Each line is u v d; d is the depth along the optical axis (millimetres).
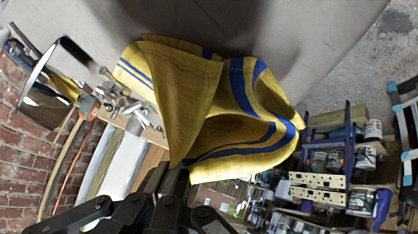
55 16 110
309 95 1487
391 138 1260
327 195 1149
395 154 1181
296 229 1489
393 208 951
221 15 74
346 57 924
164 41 105
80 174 913
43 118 135
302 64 81
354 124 1270
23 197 475
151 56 110
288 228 1629
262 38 78
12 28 153
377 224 765
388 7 441
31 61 306
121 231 57
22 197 468
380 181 1261
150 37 107
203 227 65
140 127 382
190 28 90
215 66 80
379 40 655
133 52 133
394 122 1112
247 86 93
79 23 115
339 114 1425
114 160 749
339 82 1155
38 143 558
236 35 83
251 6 64
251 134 161
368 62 841
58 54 130
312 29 60
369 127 1285
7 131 375
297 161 2681
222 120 191
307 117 1710
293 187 1529
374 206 891
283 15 61
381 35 618
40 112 128
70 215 63
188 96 88
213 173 123
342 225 1472
